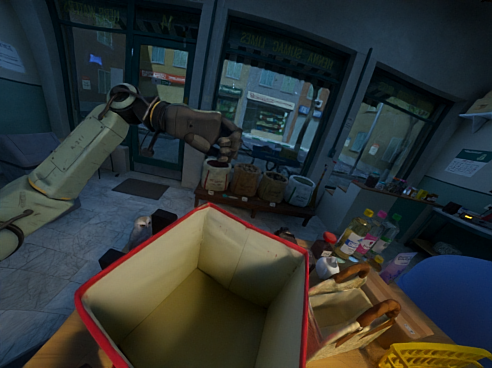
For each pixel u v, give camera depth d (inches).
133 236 16.08
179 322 11.67
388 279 19.57
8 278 30.50
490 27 60.49
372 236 22.29
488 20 59.55
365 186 71.46
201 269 17.88
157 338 10.00
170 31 110.28
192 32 109.65
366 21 59.91
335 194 86.17
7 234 7.06
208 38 64.12
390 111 299.02
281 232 21.32
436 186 84.73
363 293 14.75
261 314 14.16
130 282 8.43
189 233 13.60
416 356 11.49
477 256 64.96
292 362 5.59
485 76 67.96
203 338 11.07
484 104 66.66
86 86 278.76
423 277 20.38
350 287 14.90
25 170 37.05
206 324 12.28
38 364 8.58
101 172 87.48
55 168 8.56
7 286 29.35
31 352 18.41
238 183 76.56
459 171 75.28
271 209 78.03
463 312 15.94
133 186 82.45
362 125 378.78
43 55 64.97
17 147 36.32
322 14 59.81
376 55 65.62
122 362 4.03
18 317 25.95
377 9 57.78
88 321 4.66
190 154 88.19
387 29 60.72
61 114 78.33
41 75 68.65
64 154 8.84
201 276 17.27
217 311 13.78
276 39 75.33
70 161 8.83
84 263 38.76
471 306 15.72
